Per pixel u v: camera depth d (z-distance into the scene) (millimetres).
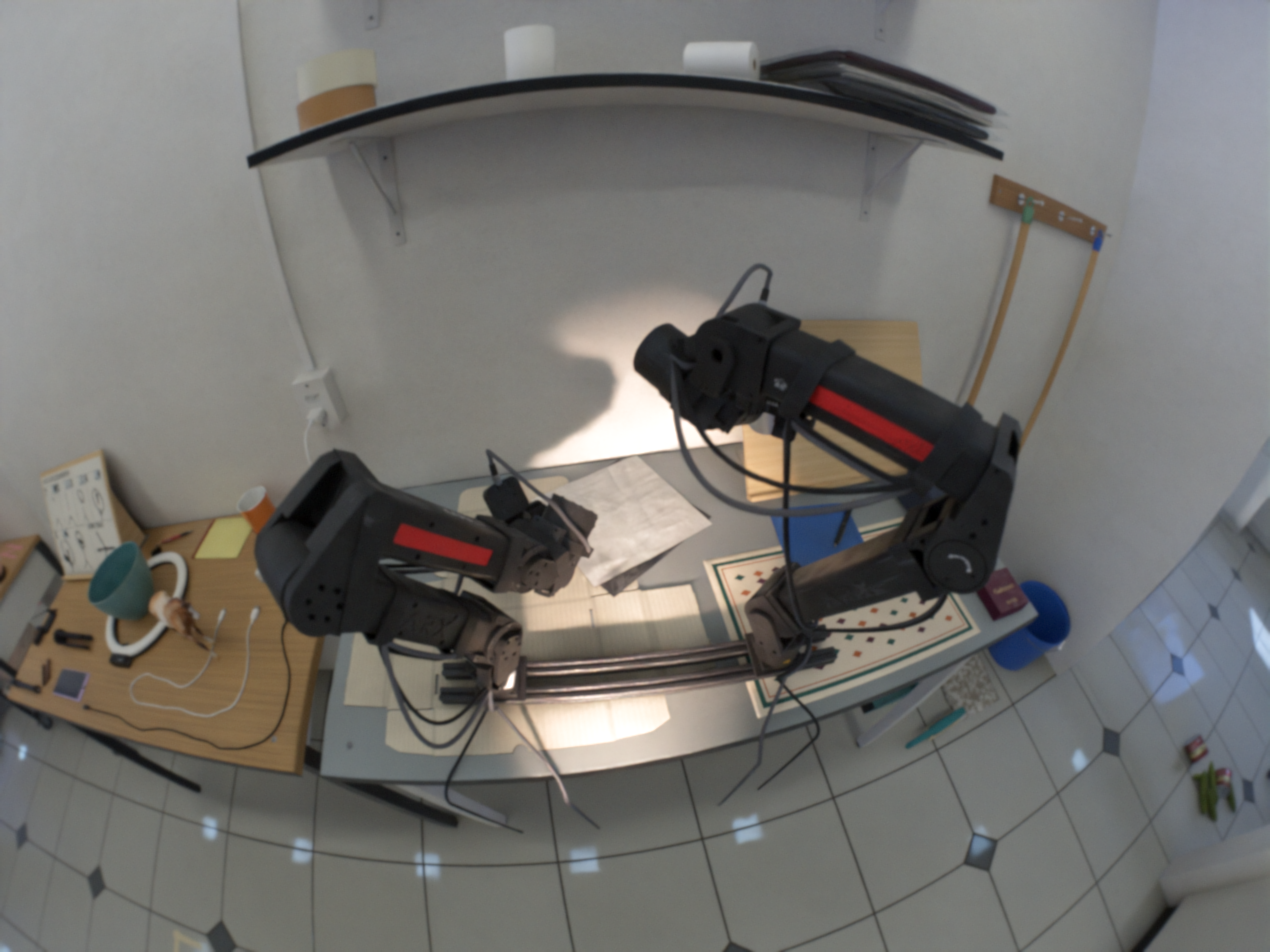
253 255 511
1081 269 813
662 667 590
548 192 593
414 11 354
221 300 533
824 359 314
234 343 590
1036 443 1277
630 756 501
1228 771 499
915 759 1075
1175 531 718
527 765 487
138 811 651
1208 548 1441
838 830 949
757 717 536
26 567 541
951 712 1124
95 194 294
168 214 397
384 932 673
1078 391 1070
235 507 807
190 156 358
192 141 344
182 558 678
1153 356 744
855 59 321
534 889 851
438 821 870
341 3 306
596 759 498
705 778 1116
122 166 297
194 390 610
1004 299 795
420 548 340
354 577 267
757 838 963
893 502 832
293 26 301
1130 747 847
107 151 263
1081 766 878
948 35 441
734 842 960
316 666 577
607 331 767
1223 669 870
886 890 778
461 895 810
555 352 773
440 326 694
